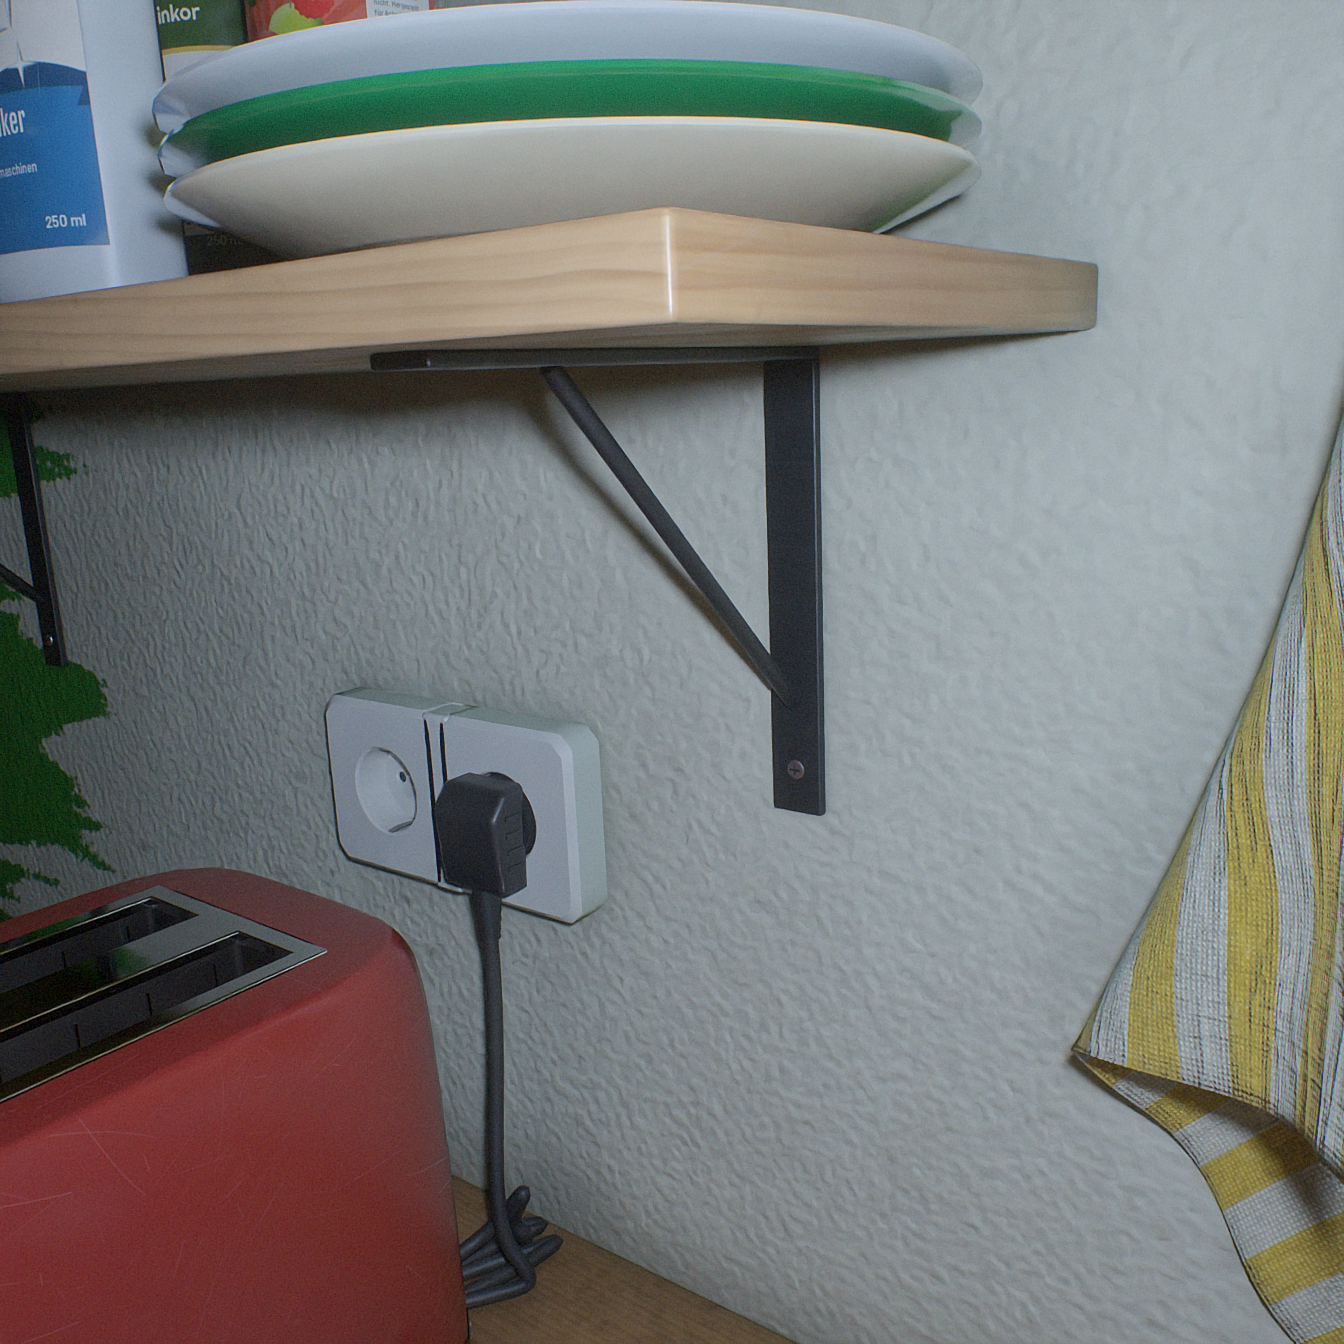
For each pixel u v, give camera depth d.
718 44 0.236
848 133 0.245
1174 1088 0.374
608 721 0.499
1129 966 0.333
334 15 0.391
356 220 0.264
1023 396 0.371
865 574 0.415
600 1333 0.516
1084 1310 0.424
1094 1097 0.405
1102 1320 0.421
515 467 0.500
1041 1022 0.411
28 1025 0.397
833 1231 0.484
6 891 0.875
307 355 0.281
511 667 0.526
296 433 0.578
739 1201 0.511
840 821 0.442
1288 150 0.317
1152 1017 0.322
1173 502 0.352
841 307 0.241
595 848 0.510
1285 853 0.290
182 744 0.695
